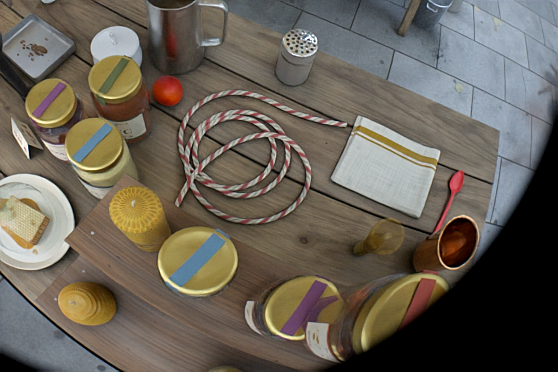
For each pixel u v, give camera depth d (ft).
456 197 1.442
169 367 0.876
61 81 1.756
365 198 1.616
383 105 2.067
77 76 2.392
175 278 0.760
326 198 1.664
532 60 4.900
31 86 2.326
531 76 4.611
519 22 5.806
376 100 2.104
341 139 1.933
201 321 0.897
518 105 4.238
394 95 2.111
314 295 0.671
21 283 1.298
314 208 1.630
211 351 0.944
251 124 2.078
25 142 1.865
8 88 2.309
